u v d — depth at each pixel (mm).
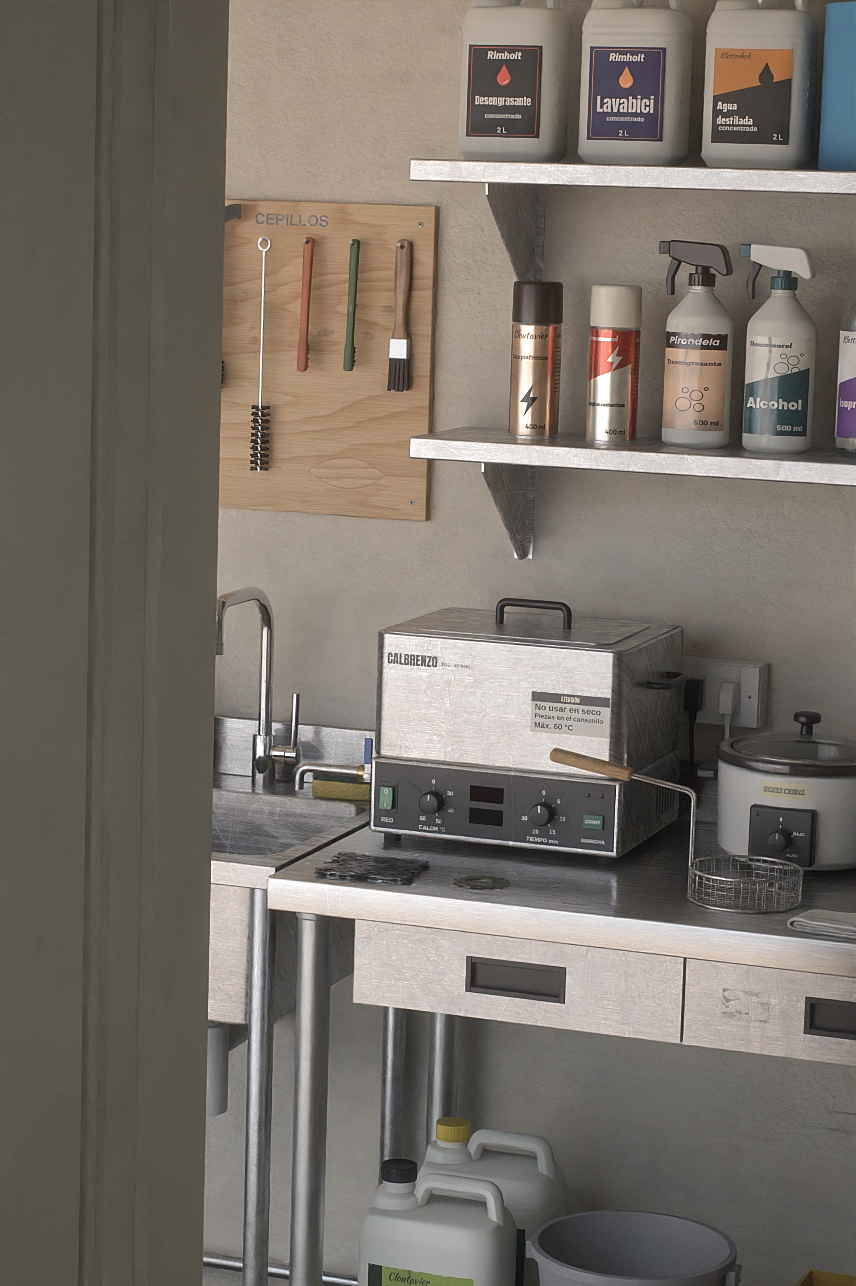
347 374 4161
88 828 1833
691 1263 3862
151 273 1833
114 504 1814
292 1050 4336
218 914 3808
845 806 3733
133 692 1857
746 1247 4140
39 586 1688
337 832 3928
